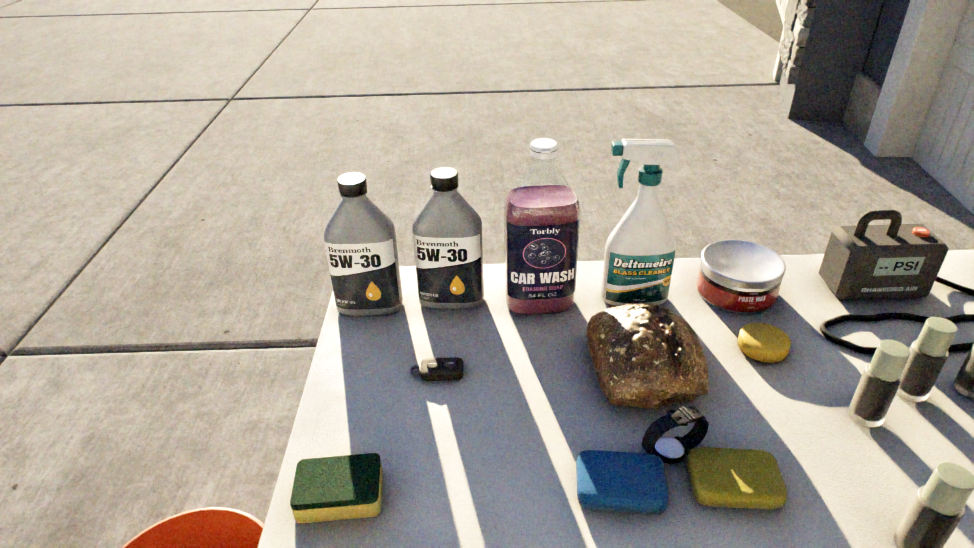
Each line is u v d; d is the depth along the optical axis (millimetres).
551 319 1004
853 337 955
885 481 745
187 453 1744
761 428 815
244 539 1207
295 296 2328
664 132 3504
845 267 995
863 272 990
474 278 996
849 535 690
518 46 4954
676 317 877
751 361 916
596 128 3570
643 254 965
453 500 736
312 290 2357
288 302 2299
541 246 941
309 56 4848
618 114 3737
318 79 4388
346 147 3426
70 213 2883
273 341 2126
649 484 720
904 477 749
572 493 741
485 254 2532
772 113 3700
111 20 5950
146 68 4681
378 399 870
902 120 3084
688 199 2870
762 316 1000
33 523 1575
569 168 3157
